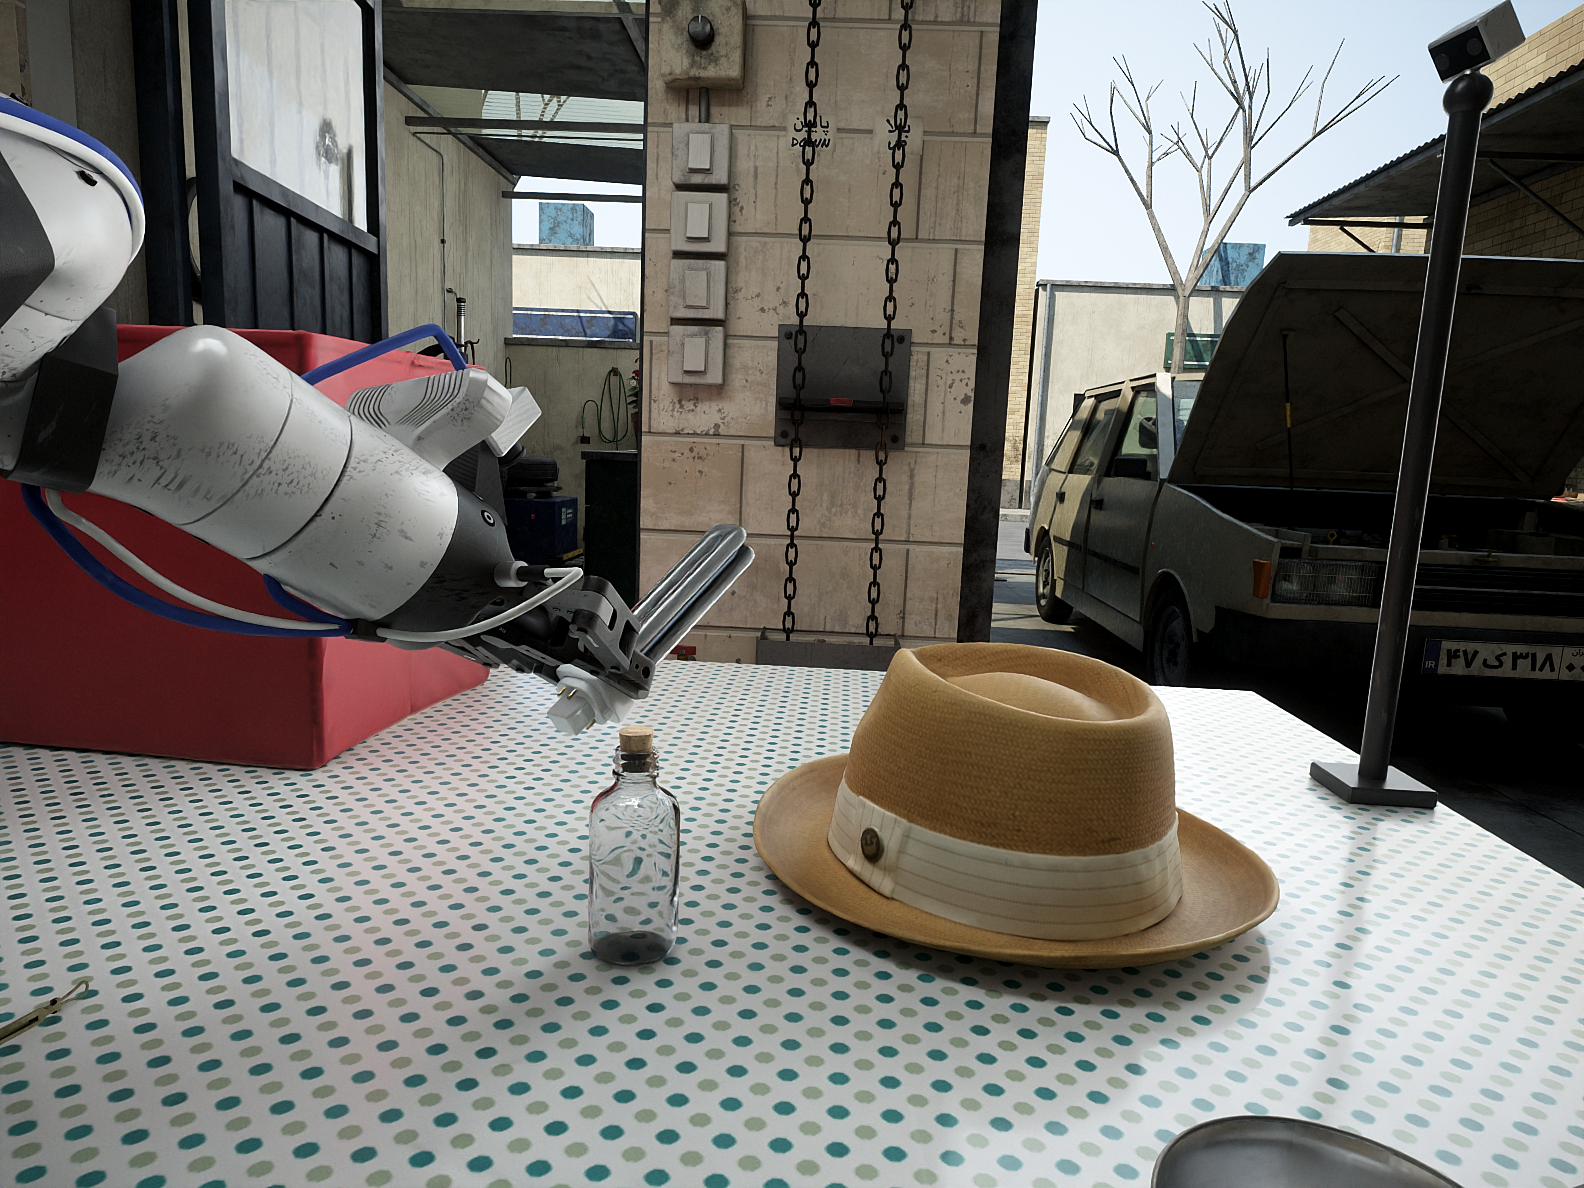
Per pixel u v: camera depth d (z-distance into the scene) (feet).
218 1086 1.115
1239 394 12.123
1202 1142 0.803
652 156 4.565
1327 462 12.832
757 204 4.579
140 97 5.376
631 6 14.630
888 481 4.753
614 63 18.201
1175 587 12.485
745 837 1.894
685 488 4.799
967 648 1.968
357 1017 1.258
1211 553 11.210
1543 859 8.598
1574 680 9.983
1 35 4.602
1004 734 1.526
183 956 1.384
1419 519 2.199
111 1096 1.091
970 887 1.544
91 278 0.947
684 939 1.493
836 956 1.462
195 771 2.123
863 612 4.857
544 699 2.834
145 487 1.073
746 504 4.798
